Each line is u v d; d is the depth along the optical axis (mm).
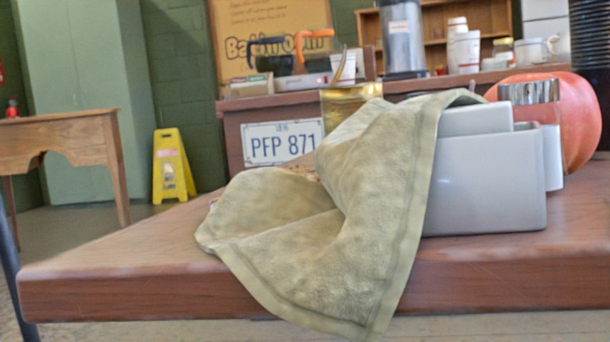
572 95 532
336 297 377
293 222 416
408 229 379
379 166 393
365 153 400
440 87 2621
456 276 374
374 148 399
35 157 4946
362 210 382
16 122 4515
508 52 2757
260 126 2825
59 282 434
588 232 379
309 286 379
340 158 428
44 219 6619
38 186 7546
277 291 389
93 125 4574
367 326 383
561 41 2690
